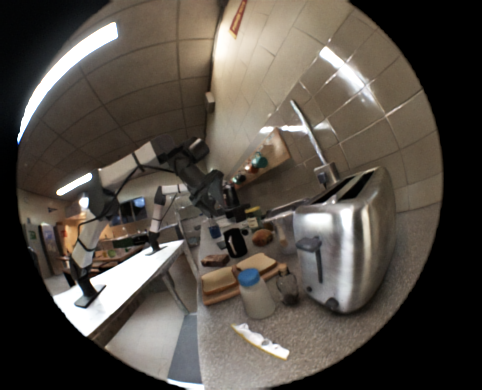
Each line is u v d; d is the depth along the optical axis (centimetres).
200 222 404.6
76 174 178.3
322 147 43.4
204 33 76.5
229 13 46.1
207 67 128.7
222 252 56.3
